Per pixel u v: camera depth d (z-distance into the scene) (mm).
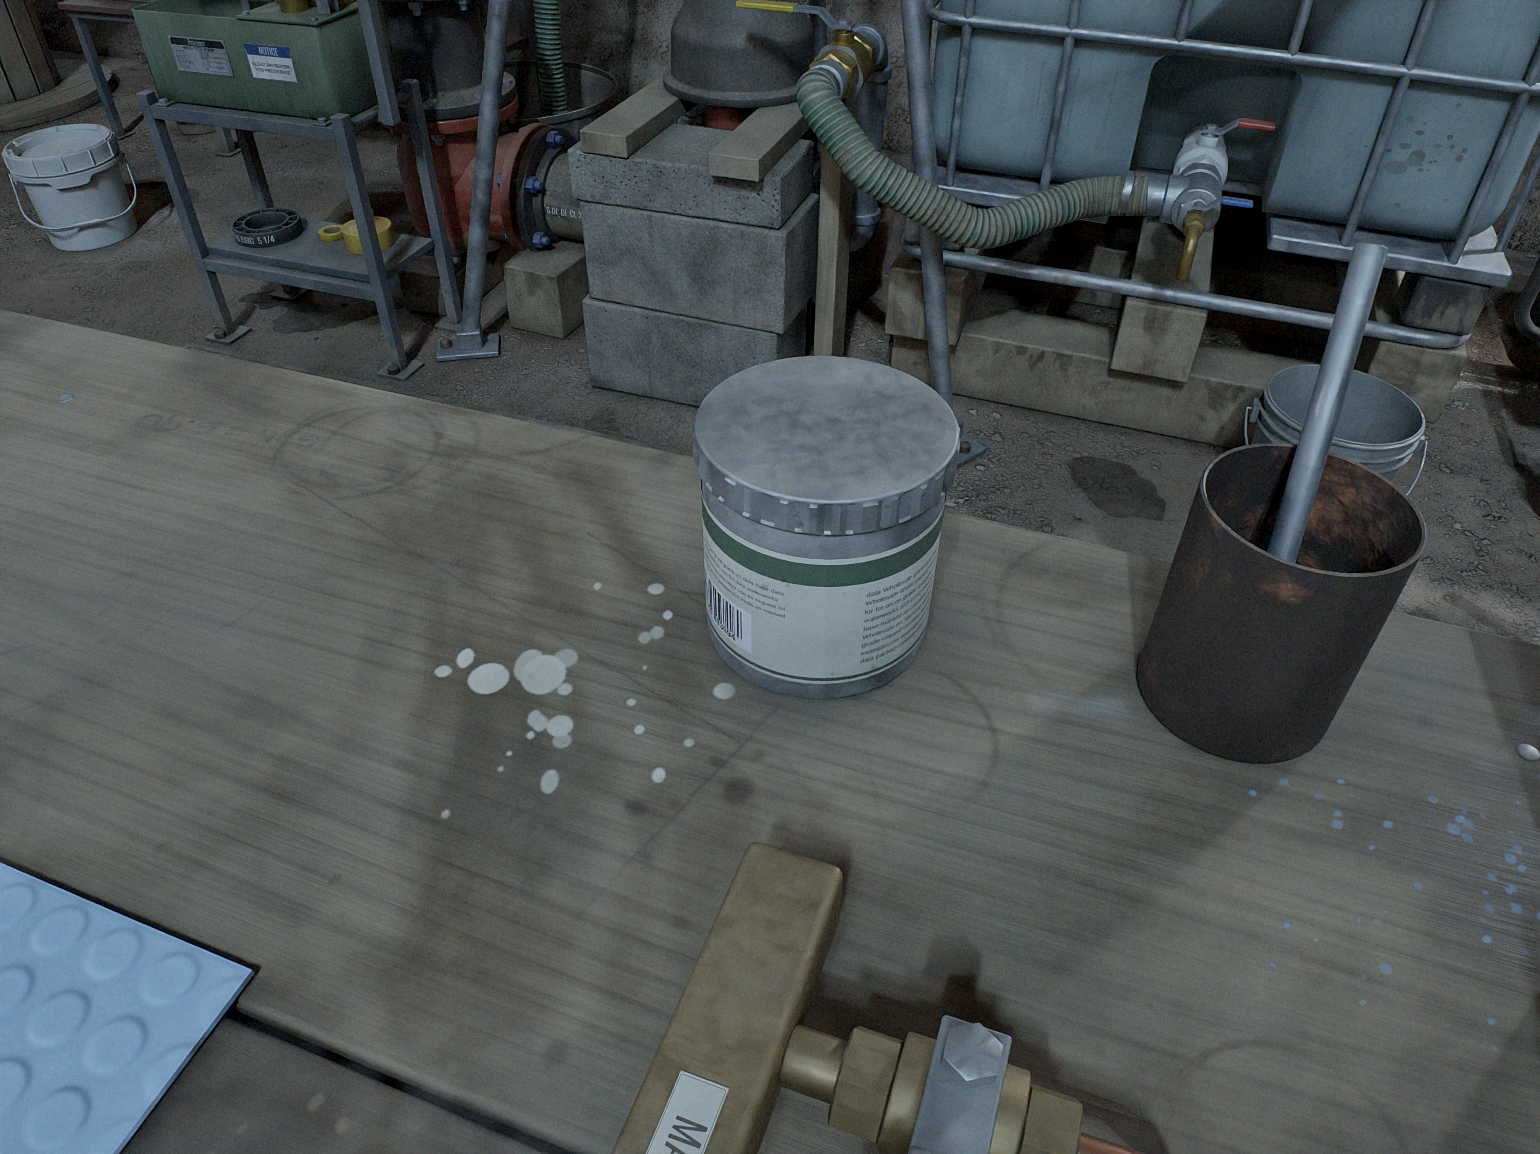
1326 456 331
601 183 1856
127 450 484
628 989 291
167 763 348
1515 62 1468
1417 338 1730
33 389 524
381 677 378
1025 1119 221
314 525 443
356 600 408
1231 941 302
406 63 2114
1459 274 1646
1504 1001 287
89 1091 263
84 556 427
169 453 482
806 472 321
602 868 320
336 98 1860
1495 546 1792
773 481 317
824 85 1604
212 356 548
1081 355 1990
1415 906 310
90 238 2637
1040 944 301
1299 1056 276
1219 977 294
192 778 343
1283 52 1546
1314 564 361
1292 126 1623
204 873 316
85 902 304
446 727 361
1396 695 374
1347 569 350
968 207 1646
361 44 1882
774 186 1754
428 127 2137
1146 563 428
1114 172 1762
